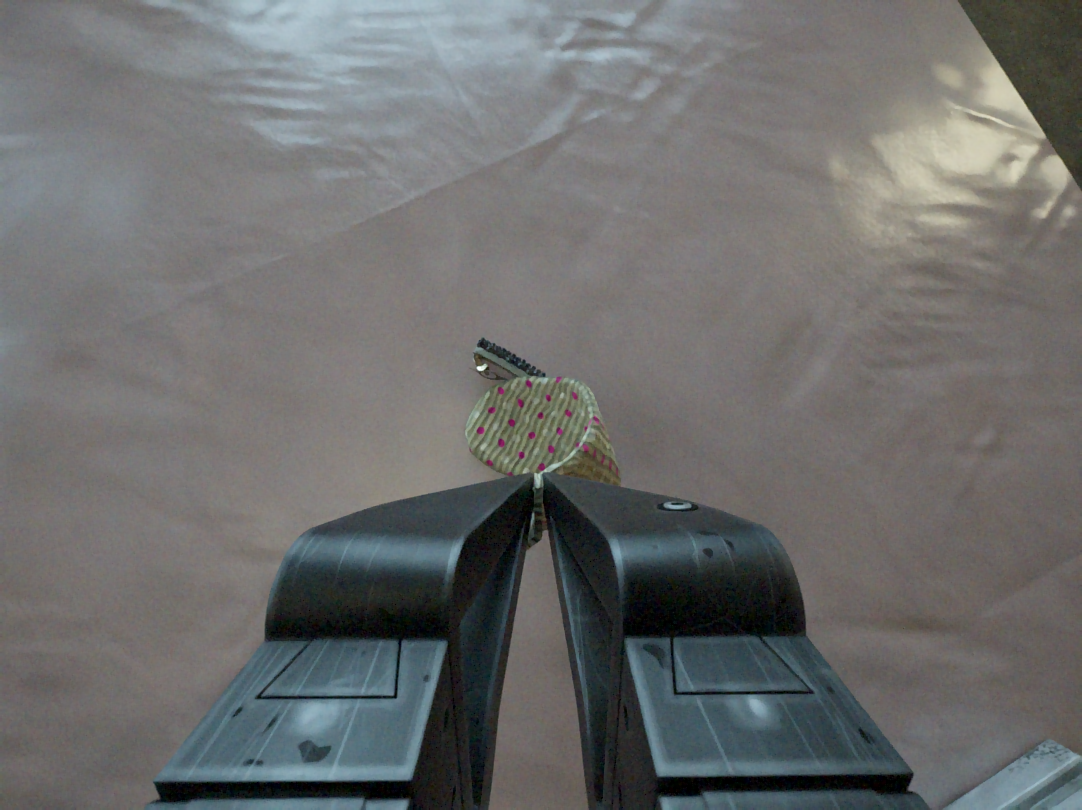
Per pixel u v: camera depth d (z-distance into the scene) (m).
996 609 0.251
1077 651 0.250
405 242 0.259
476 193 0.265
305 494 0.241
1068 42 1.368
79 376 0.242
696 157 0.274
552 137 0.271
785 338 0.263
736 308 0.264
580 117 0.273
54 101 0.259
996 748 0.242
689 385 0.257
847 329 0.266
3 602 0.228
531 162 0.268
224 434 0.242
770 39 0.286
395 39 0.273
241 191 0.258
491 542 0.059
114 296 0.248
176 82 0.264
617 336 0.259
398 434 0.247
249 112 0.264
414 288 0.256
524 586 0.241
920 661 0.246
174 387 0.244
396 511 0.057
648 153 0.273
